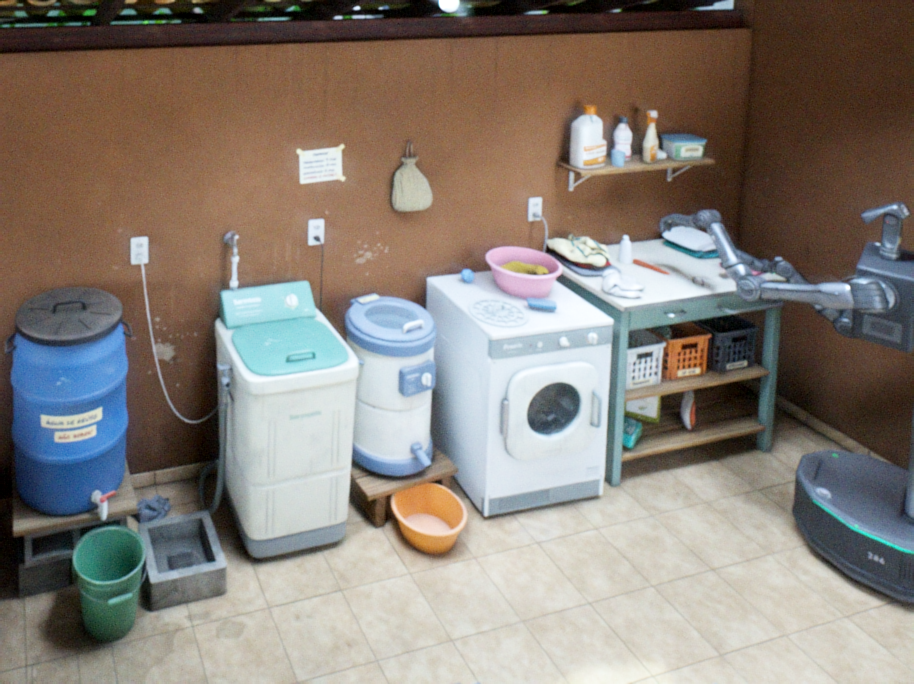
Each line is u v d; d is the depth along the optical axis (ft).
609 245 13.480
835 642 9.064
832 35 12.590
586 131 12.542
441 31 12.439
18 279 10.730
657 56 13.406
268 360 10.075
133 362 11.292
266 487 9.955
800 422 13.167
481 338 10.873
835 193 12.586
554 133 12.961
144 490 11.426
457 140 12.461
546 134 12.919
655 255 13.024
